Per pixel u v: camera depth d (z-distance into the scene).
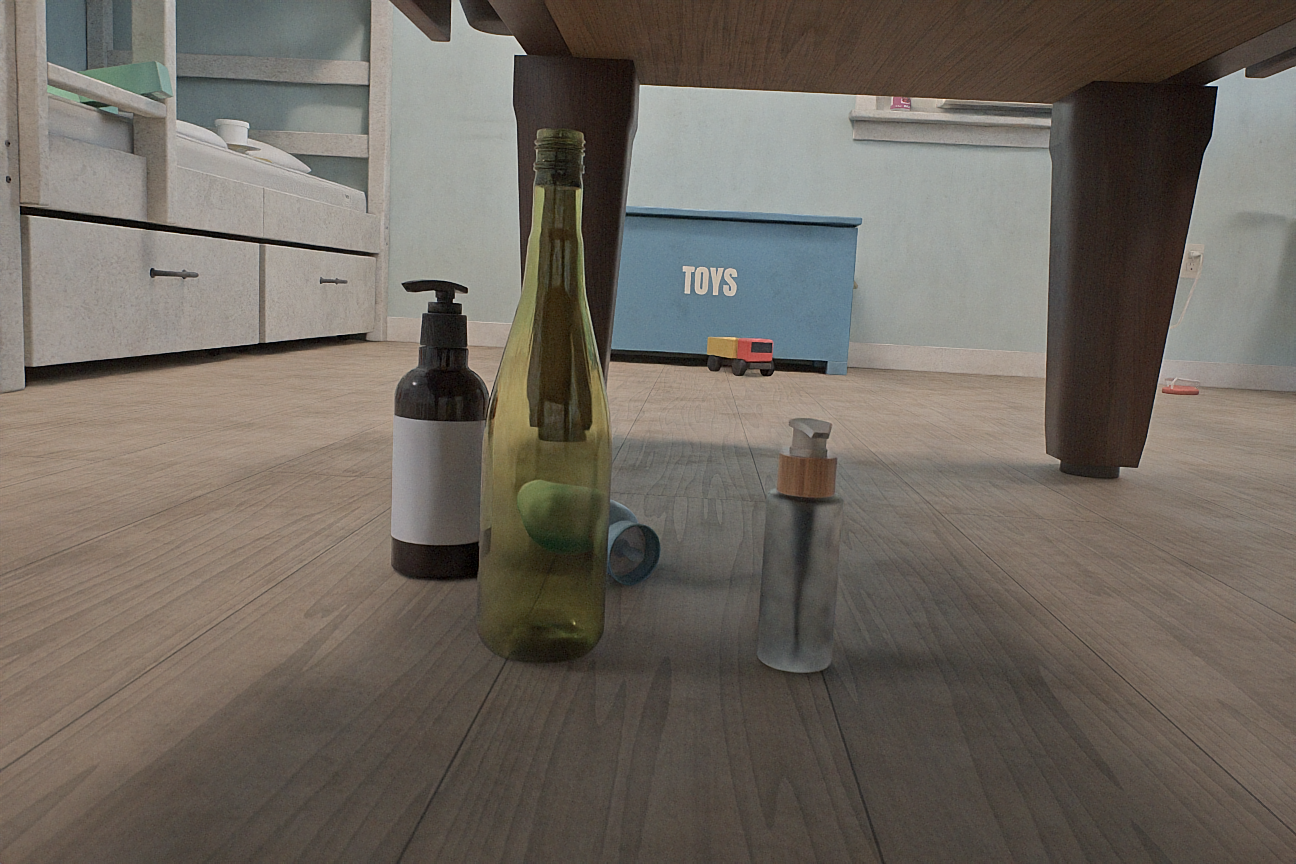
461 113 3.527
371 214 3.419
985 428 1.891
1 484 0.973
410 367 2.556
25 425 1.330
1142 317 1.321
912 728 0.520
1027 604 0.755
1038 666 0.623
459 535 0.734
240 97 3.554
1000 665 0.621
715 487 1.155
